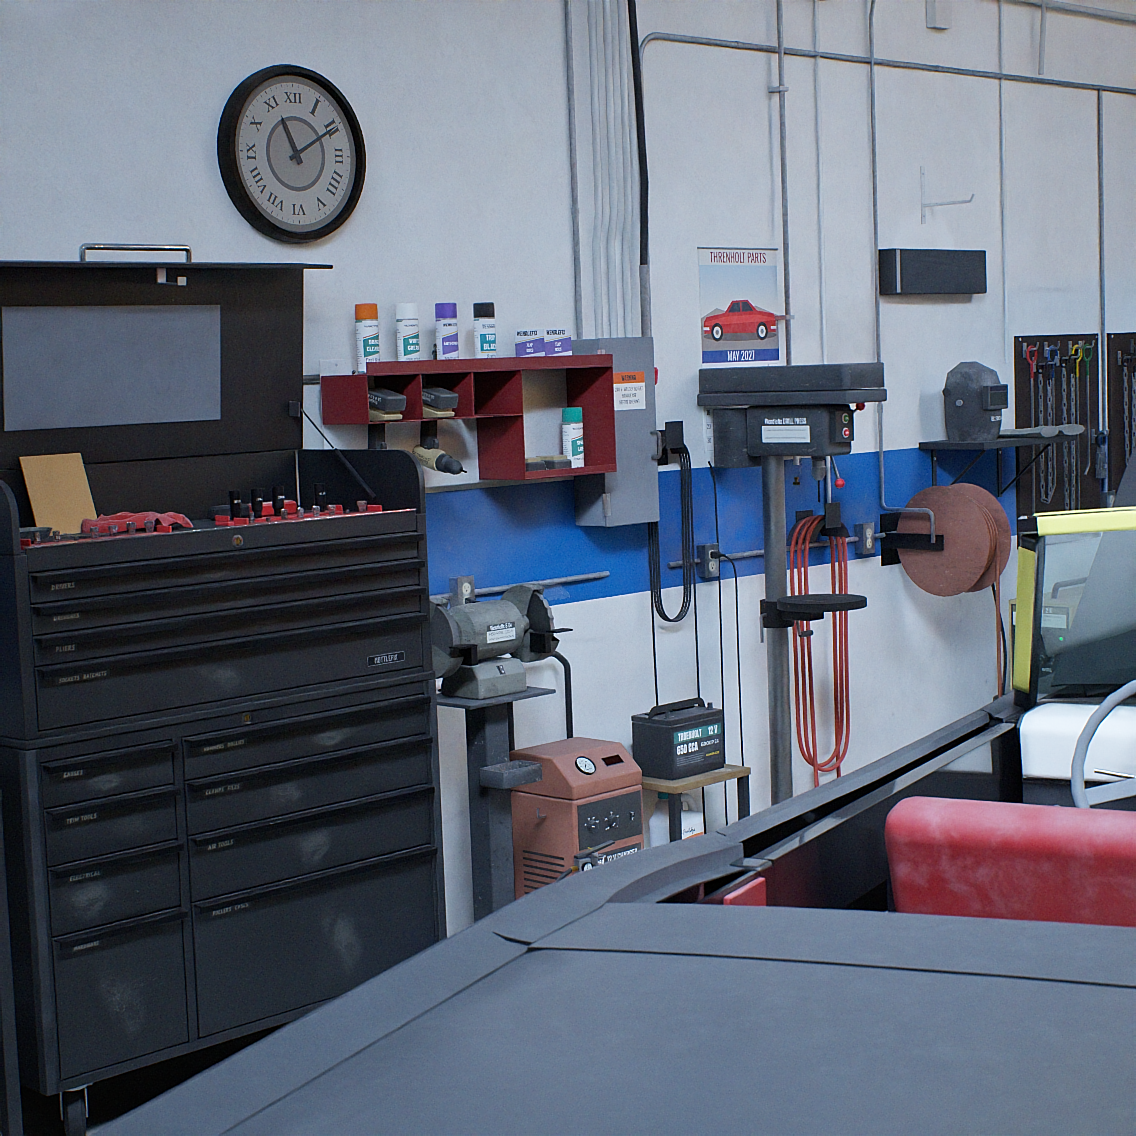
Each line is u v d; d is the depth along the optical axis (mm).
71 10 5425
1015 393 8619
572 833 6352
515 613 6069
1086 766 4230
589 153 6799
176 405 5623
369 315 5967
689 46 7119
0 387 5245
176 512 5650
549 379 6665
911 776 3884
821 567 7761
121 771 4965
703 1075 2097
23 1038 4917
